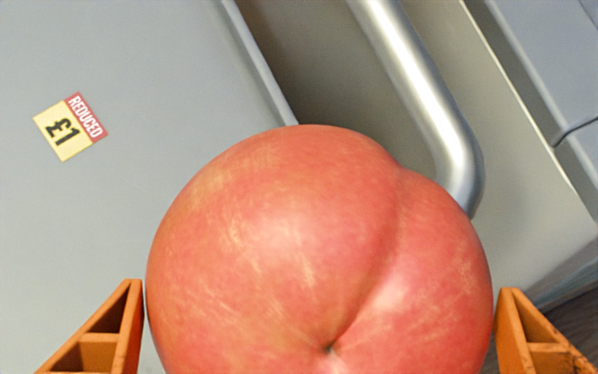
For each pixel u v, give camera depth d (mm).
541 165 572
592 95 533
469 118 645
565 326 1391
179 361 227
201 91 556
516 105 569
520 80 550
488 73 586
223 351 220
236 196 223
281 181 221
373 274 218
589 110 530
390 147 841
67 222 530
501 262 710
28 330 513
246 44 541
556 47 540
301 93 1067
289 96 1130
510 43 543
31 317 515
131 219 532
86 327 223
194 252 223
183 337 224
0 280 520
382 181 228
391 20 476
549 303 1141
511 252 682
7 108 548
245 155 235
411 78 469
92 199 535
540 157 569
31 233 528
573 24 545
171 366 232
